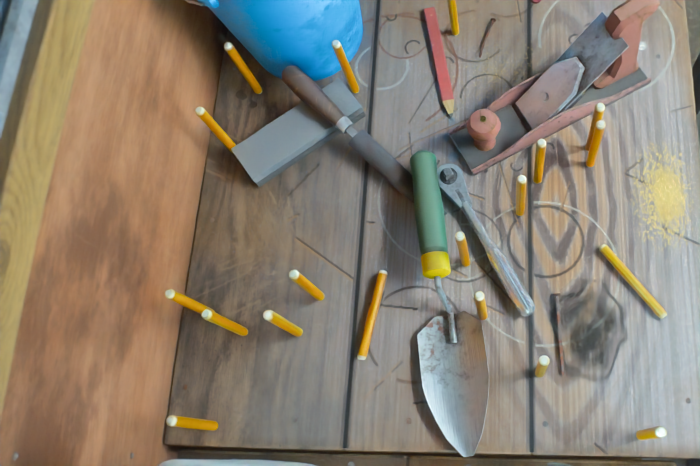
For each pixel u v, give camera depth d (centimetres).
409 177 76.0
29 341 49.9
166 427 70.6
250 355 72.4
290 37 71.7
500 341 71.2
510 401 69.2
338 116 76.1
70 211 55.1
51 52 33.4
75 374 55.6
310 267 75.1
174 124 72.8
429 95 81.0
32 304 50.3
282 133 77.9
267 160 76.9
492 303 72.5
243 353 72.5
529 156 77.7
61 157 53.8
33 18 33.3
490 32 83.2
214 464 54.0
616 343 70.4
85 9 36.1
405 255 74.8
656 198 75.1
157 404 69.2
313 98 76.1
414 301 73.1
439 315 72.5
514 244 74.5
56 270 53.2
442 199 76.7
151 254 68.2
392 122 80.1
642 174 76.1
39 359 51.0
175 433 70.3
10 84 30.5
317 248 75.7
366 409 69.9
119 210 62.4
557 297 71.6
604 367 69.7
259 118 81.4
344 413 69.9
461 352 70.4
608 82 78.0
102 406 59.4
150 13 67.3
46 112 33.2
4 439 47.0
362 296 73.7
